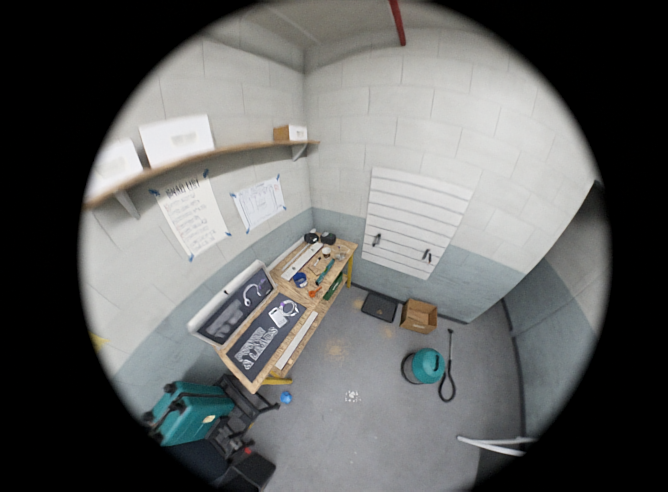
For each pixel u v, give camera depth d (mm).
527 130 303
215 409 401
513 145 413
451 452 435
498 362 1002
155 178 279
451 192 814
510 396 634
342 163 1074
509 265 832
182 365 491
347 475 413
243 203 790
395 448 586
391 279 1650
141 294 302
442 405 828
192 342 588
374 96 639
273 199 1017
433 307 1540
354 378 1142
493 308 1632
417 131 690
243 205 796
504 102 294
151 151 179
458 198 810
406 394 983
